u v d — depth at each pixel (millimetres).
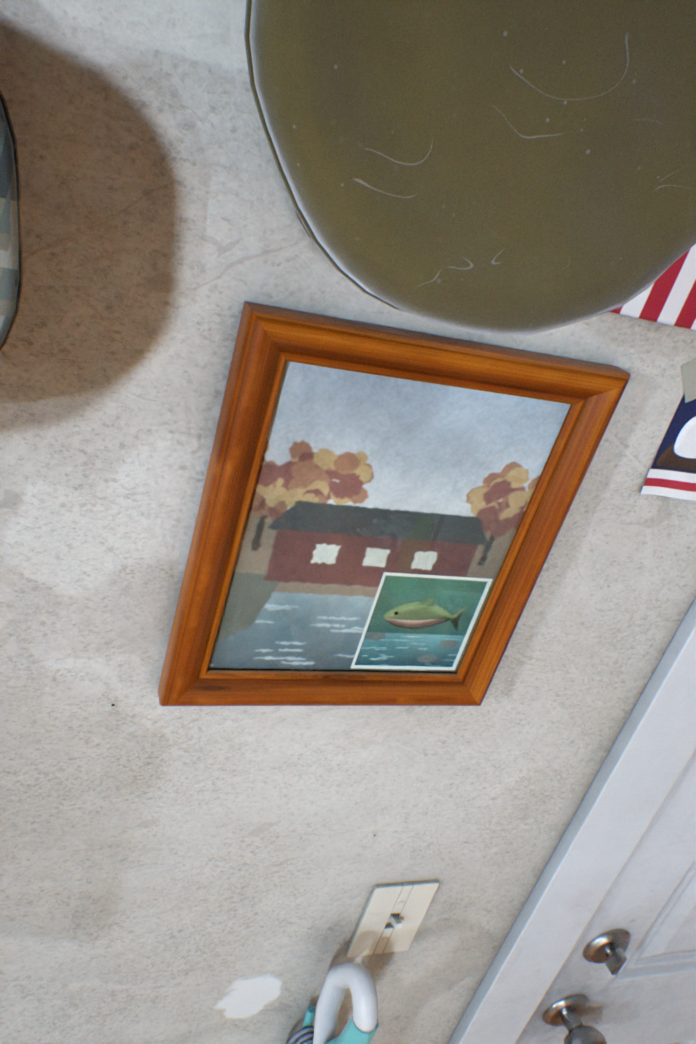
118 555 577
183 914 796
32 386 501
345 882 840
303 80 332
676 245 413
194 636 598
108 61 427
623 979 1117
